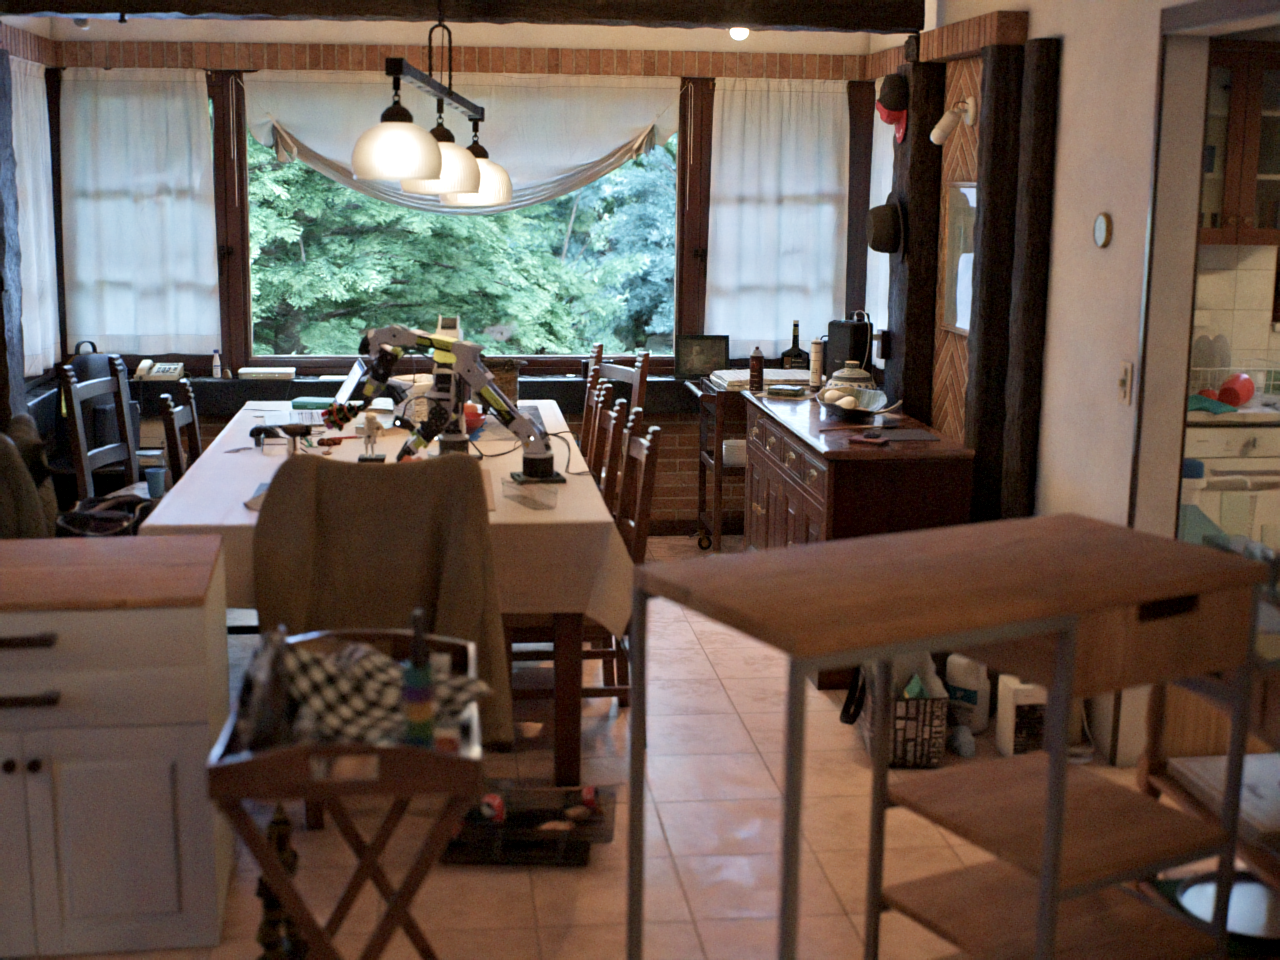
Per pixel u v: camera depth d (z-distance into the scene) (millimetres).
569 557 4238
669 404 7328
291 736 2605
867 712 4621
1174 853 2901
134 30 6901
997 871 3311
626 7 5955
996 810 3062
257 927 3572
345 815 3091
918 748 4579
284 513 3905
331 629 3994
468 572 4001
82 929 3416
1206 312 5953
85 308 7111
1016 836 2940
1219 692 2969
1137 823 3003
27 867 3370
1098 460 4748
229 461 5035
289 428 4588
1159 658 2786
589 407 6042
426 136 4693
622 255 14876
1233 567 2856
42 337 6761
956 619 2539
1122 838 2933
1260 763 3425
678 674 5455
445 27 5217
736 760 4653
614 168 7257
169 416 5121
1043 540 3054
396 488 3960
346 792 2484
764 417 6198
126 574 3514
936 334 6276
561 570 4243
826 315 7512
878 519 5229
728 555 2898
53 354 6962
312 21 6979
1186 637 2812
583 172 7219
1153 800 3117
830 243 7450
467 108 5569
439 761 2492
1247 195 5590
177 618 3334
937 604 2580
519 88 7157
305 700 2684
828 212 7424
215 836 3466
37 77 6686
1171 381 4431
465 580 3999
